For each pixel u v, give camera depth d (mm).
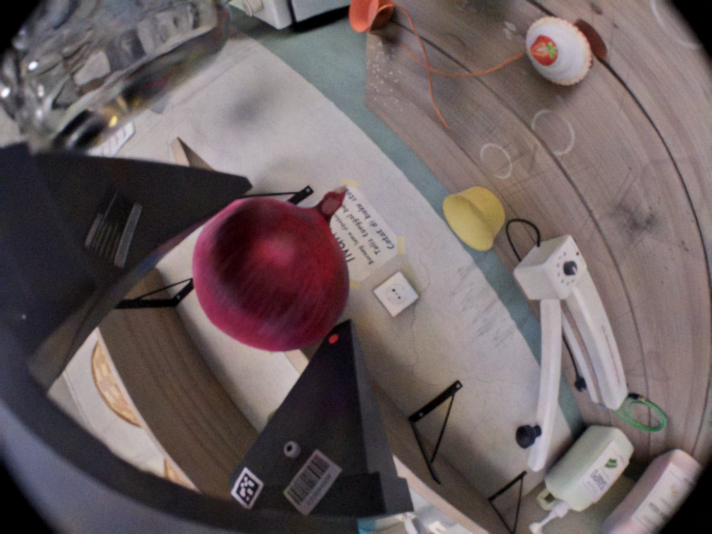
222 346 500
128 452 433
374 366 493
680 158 65
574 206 239
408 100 407
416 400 480
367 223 535
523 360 486
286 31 652
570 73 111
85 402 453
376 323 506
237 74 617
